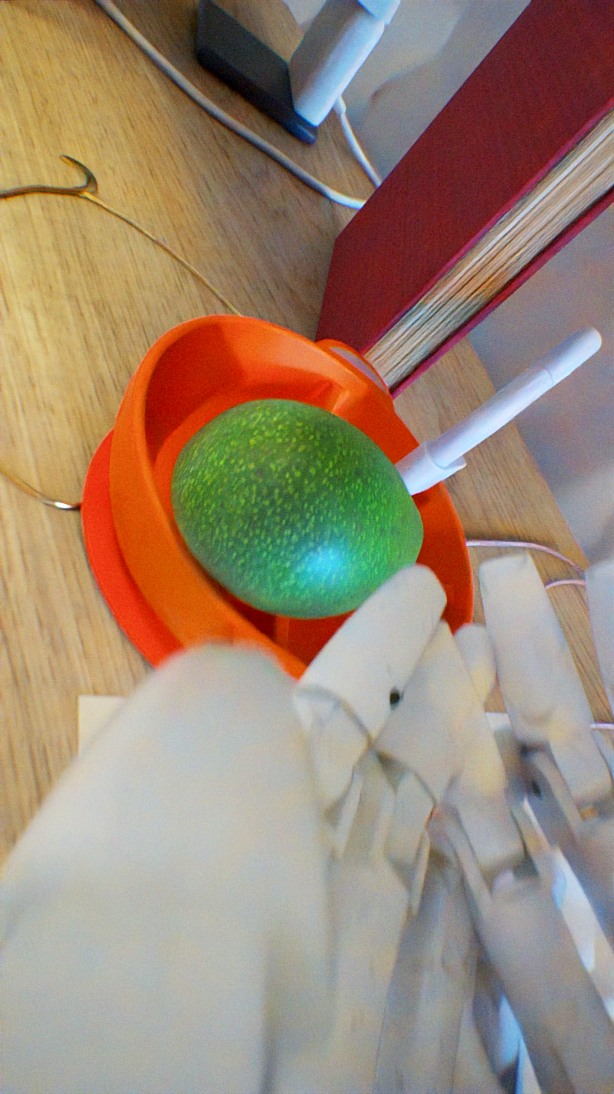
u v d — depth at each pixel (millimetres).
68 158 320
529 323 520
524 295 522
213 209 384
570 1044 99
